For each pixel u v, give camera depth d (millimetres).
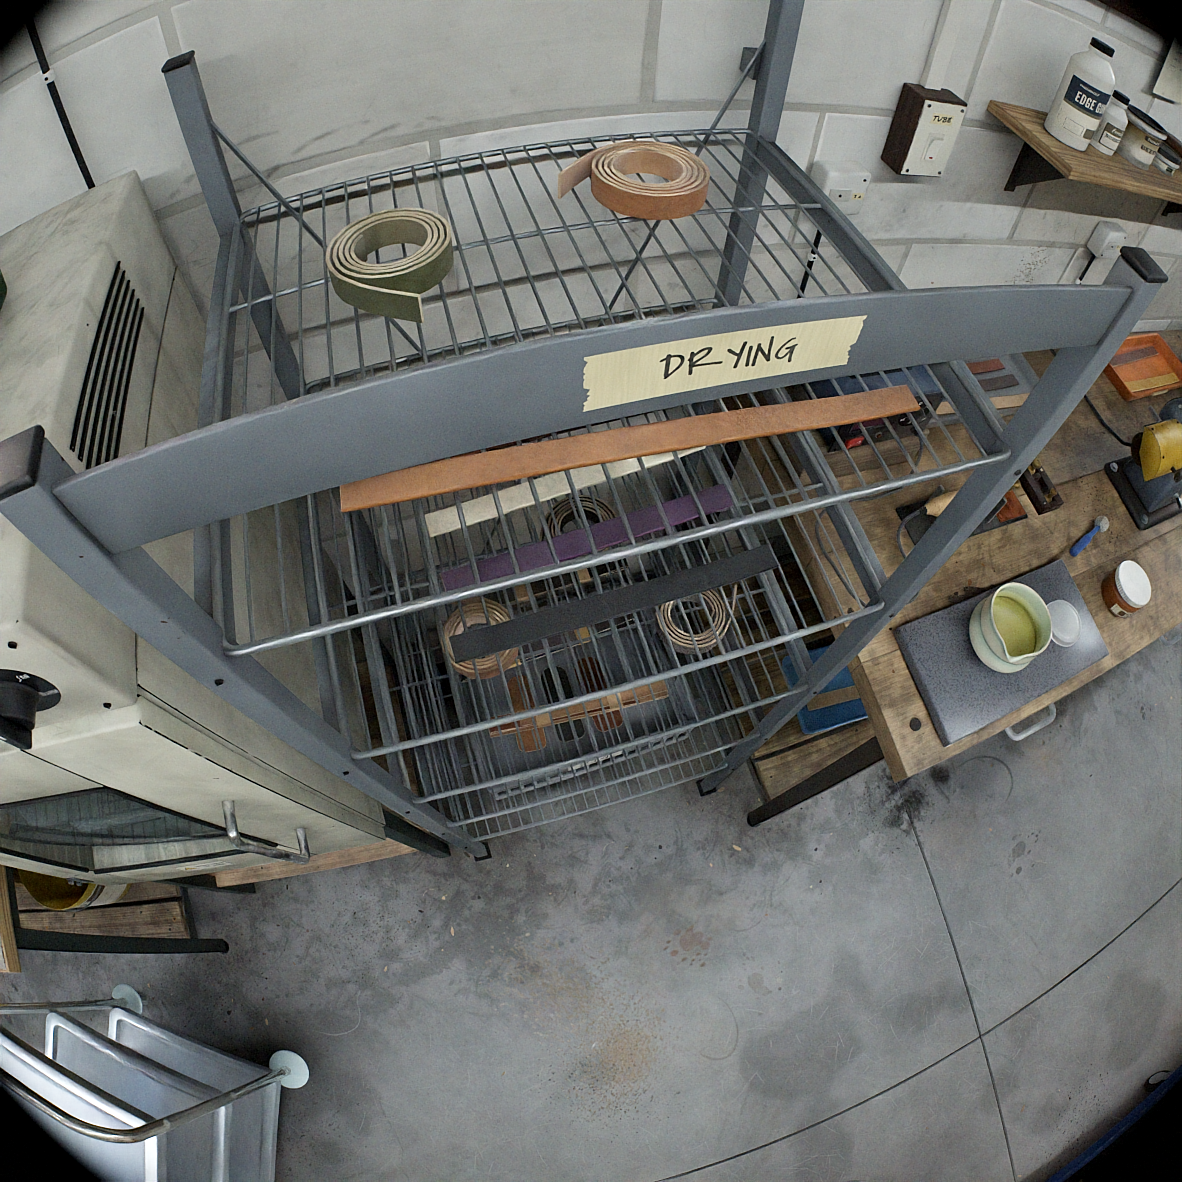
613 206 531
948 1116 1187
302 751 508
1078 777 1621
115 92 401
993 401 1095
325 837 831
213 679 357
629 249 800
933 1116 1193
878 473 1013
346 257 466
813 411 435
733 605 919
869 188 786
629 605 654
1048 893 1468
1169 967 1305
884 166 754
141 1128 576
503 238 521
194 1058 1062
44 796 438
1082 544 951
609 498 1309
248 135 509
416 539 1226
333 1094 1218
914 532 960
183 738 427
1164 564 962
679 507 705
